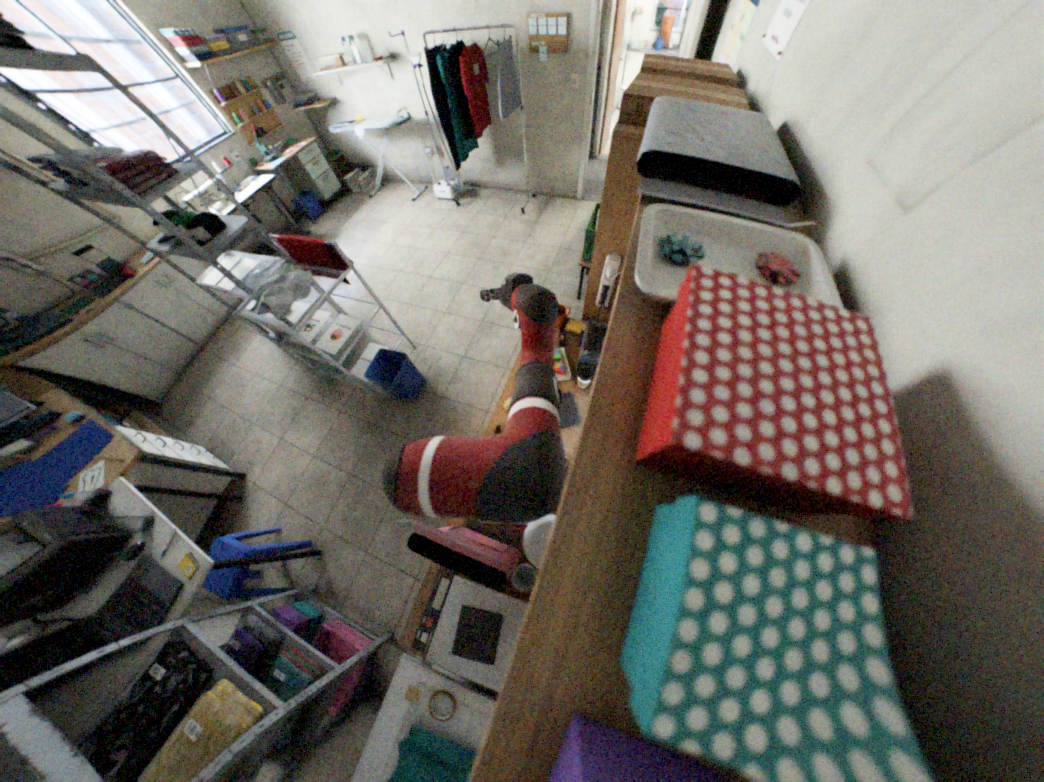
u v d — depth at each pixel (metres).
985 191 0.157
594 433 0.229
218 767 0.540
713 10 1.469
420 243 2.927
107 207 1.839
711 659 0.106
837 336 0.167
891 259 0.210
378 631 1.397
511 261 2.690
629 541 0.191
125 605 0.842
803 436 0.139
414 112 2.762
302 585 1.510
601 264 1.039
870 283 0.232
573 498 0.207
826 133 0.325
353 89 2.651
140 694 0.691
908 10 0.250
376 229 3.129
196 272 2.222
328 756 0.855
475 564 0.686
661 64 0.763
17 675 0.699
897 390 0.186
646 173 0.413
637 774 0.105
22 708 0.564
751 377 0.157
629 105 0.618
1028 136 0.151
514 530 0.930
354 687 1.152
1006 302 0.136
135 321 1.886
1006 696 0.111
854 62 0.293
